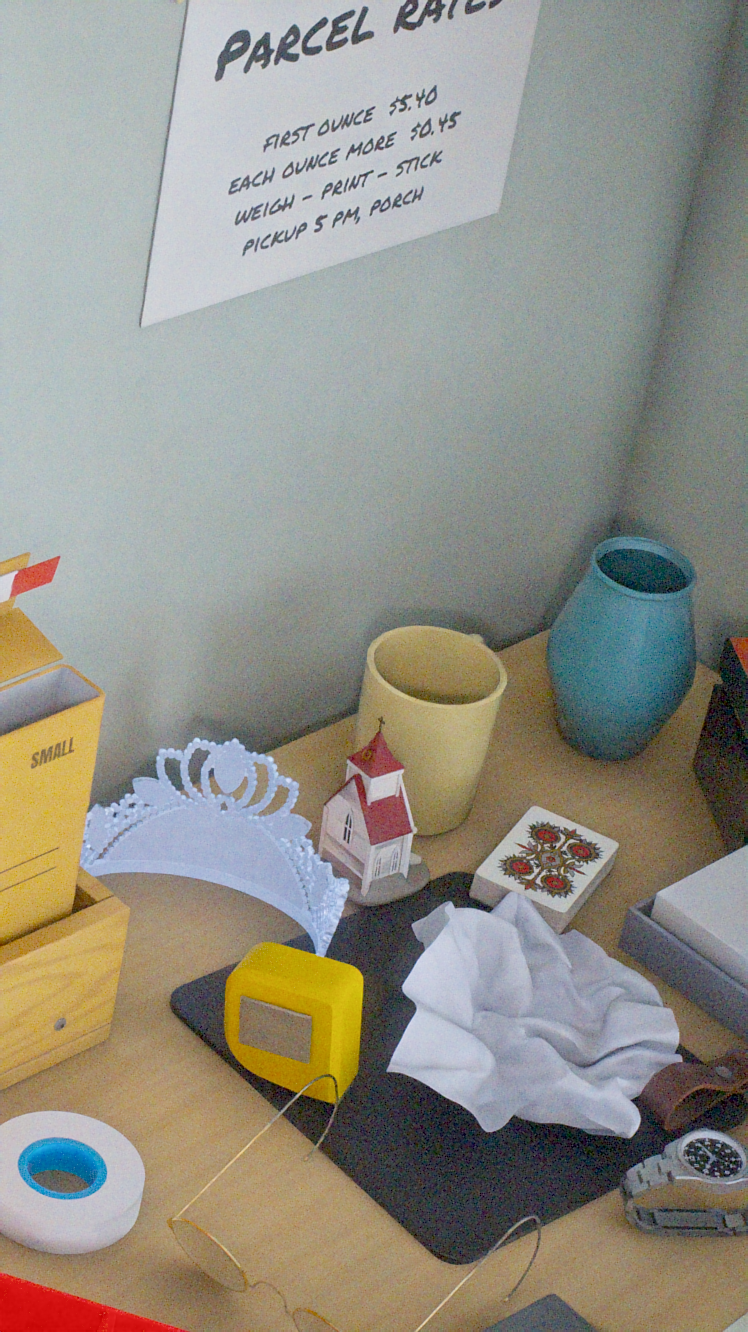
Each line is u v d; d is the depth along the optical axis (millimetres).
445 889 1955
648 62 2022
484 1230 1729
